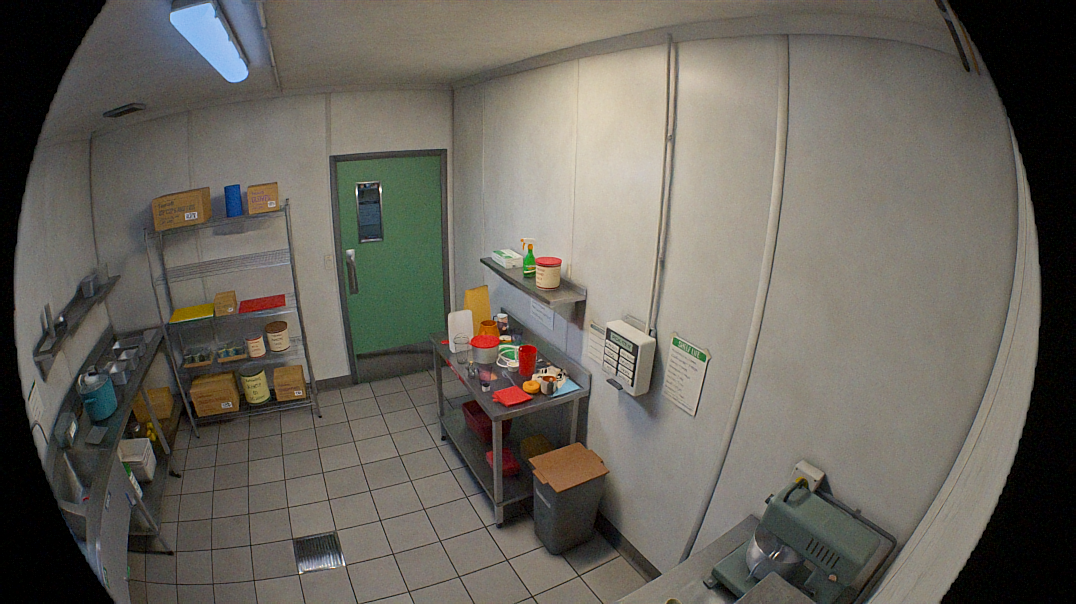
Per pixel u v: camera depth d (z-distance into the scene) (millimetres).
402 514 2598
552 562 2291
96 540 868
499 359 2773
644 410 2070
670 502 1958
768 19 1103
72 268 1953
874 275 1026
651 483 2076
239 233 3147
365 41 1769
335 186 3435
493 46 2066
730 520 1617
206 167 2839
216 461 2774
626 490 2271
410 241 3919
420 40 1859
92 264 2357
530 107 2576
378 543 2342
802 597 620
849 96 976
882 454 1012
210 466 2705
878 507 1002
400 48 2007
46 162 1262
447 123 3727
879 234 992
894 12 655
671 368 1868
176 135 2612
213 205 2964
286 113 3042
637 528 2213
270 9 1066
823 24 952
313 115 3158
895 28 726
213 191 2931
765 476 1453
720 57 1363
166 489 2332
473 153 3433
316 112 3162
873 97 903
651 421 2033
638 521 2199
